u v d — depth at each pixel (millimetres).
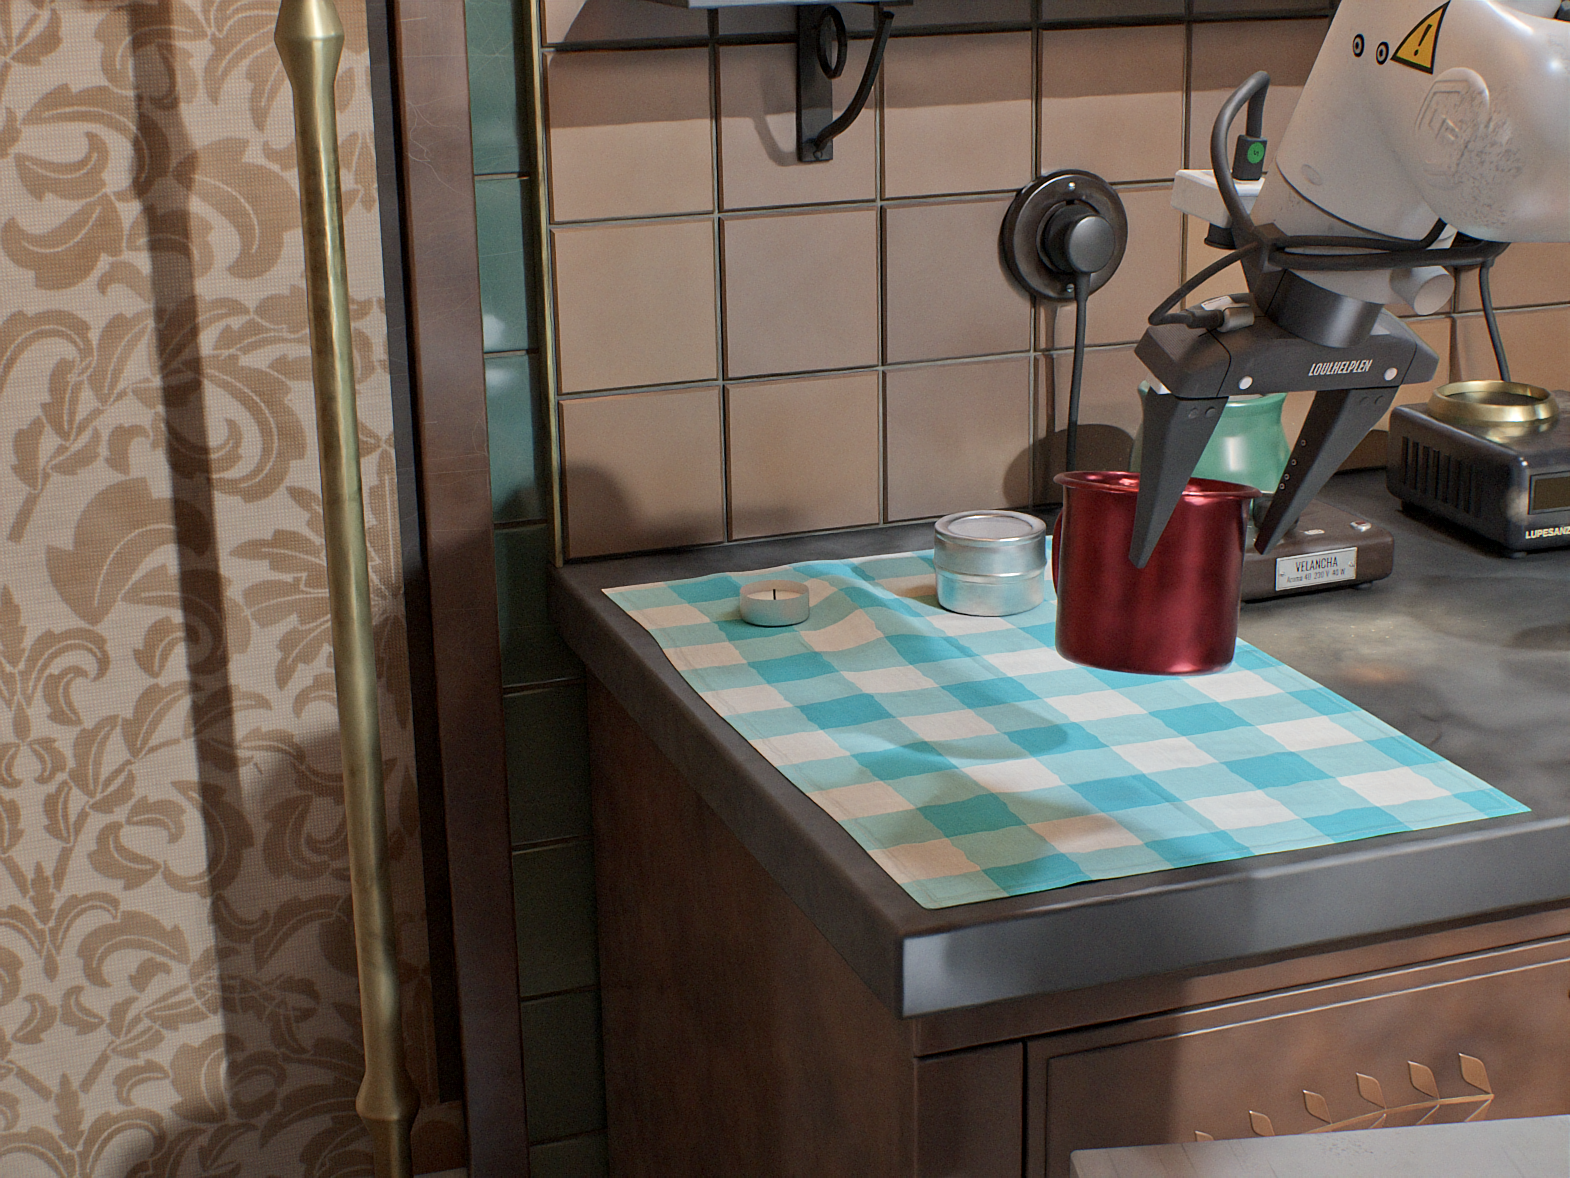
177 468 1418
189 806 1475
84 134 1351
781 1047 1224
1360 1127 1132
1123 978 1032
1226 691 1251
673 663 1310
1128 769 1151
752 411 1499
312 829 1505
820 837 1084
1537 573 1436
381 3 1385
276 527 1446
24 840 1446
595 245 1441
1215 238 1028
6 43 1324
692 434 1491
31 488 1393
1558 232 853
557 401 1462
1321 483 1060
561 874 1561
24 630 1413
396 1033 1382
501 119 1419
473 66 1405
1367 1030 1117
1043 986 1019
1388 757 1159
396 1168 1402
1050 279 1527
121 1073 1507
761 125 1453
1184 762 1159
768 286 1481
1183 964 1039
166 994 1502
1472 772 1141
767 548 1516
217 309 1401
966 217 1511
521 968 1570
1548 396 1528
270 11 1366
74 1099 1500
